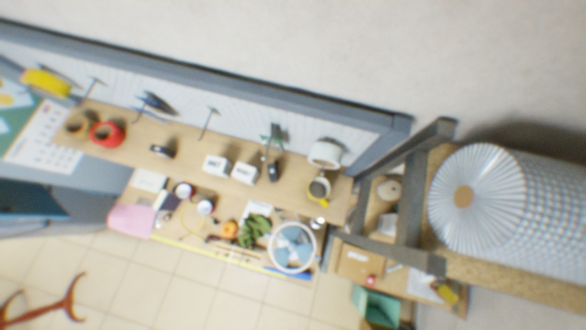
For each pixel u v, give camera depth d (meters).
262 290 1.906
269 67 0.425
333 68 0.380
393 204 0.784
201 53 0.442
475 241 0.305
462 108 0.388
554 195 0.254
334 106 0.434
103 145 0.809
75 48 0.472
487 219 0.295
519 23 0.237
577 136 0.377
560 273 0.285
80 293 1.890
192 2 0.328
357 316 1.853
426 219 0.429
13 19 0.513
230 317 1.844
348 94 0.439
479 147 0.340
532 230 0.255
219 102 0.561
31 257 1.971
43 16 0.468
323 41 0.331
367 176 0.778
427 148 0.458
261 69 0.438
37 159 0.917
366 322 1.744
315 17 0.297
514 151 0.300
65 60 0.572
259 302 1.879
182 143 0.857
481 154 0.333
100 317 1.838
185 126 0.878
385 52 0.320
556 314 0.931
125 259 1.973
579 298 0.390
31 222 1.408
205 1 0.320
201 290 1.903
